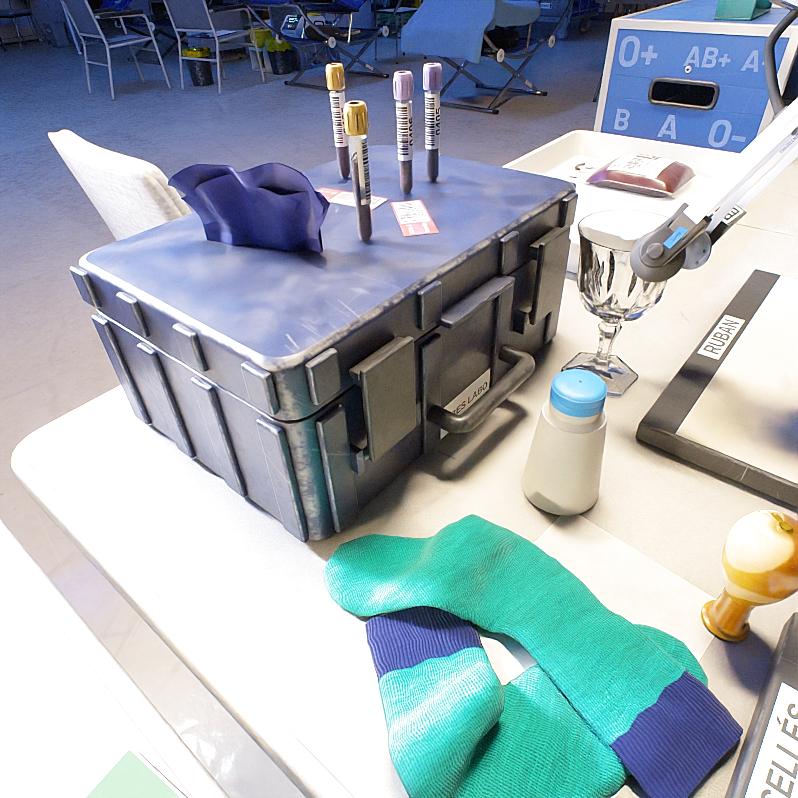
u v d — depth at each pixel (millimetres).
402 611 381
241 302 385
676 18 1046
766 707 313
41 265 2579
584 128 3922
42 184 3474
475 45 3872
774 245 793
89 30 5125
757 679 345
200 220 502
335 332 352
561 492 432
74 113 4941
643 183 929
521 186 534
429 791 286
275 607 396
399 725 316
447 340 454
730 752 316
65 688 359
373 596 387
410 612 380
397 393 395
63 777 320
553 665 338
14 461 524
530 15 4194
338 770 317
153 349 433
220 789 318
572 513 443
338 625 384
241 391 367
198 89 5522
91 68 6756
